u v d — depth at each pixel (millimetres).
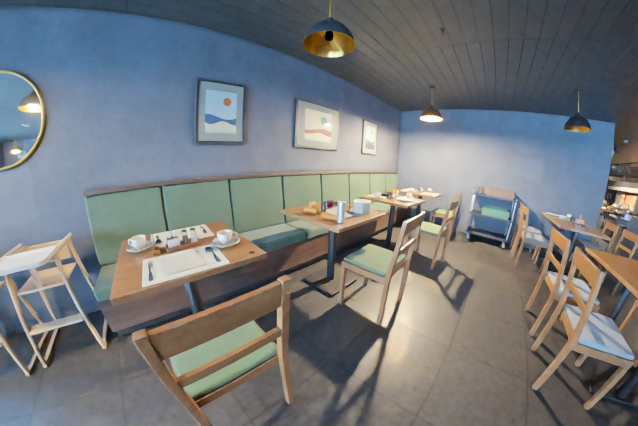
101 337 915
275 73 1922
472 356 1049
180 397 388
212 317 413
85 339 842
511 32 949
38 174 698
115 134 1070
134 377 753
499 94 2161
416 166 4188
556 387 637
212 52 1403
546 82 1405
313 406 823
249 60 1675
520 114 2522
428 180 4062
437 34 1298
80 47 662
